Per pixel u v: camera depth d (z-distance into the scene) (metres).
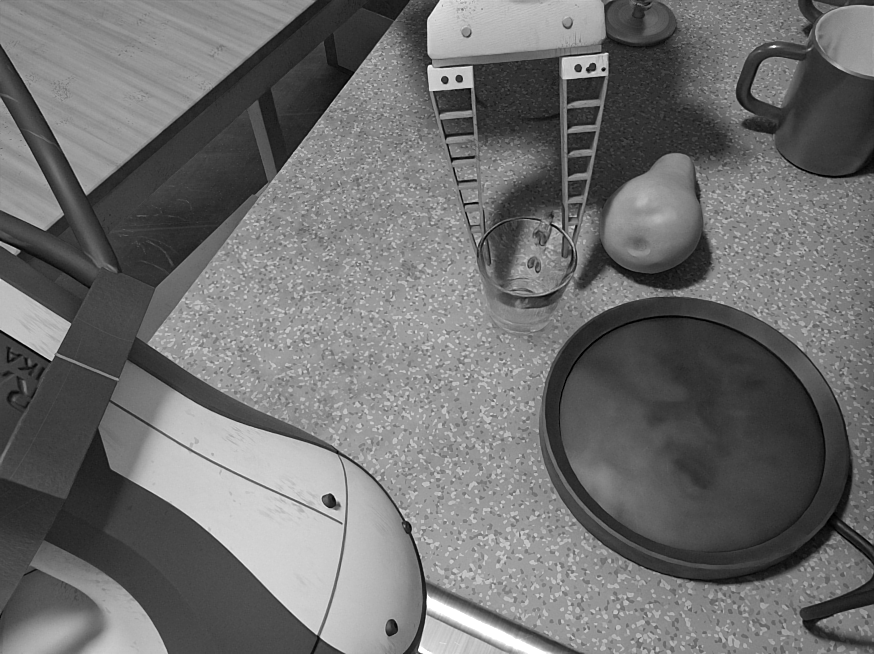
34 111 0.219
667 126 0.655
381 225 0.605
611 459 0.482
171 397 0.211
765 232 0.594
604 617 0.448
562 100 0.491
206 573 0.192
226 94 0.739
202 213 1.820
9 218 0.209
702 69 0.692
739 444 0.485
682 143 0.645
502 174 0.631
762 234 0.593
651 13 0.721
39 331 0.189
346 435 0.512
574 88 0.682
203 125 0.732
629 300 0.563
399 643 0.224
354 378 0.534
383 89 0.687
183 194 1.852
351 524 0.226
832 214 0.602
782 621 0.445
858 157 0.603
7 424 0.171
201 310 0.566
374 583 0.221
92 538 0.179
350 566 0.217
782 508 0.463
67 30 0.764
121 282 0.214
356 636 0.211
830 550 0.466
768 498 0.467
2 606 0.190
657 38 0.707
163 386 0.211
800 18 0.726
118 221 0.697
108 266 0.215
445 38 0.470
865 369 0.530
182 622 0.190
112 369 0.190
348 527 0.224
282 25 0.761
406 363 0.540
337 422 0.517
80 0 0.789
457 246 0.593
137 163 0.682
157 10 0.778
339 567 0.214
